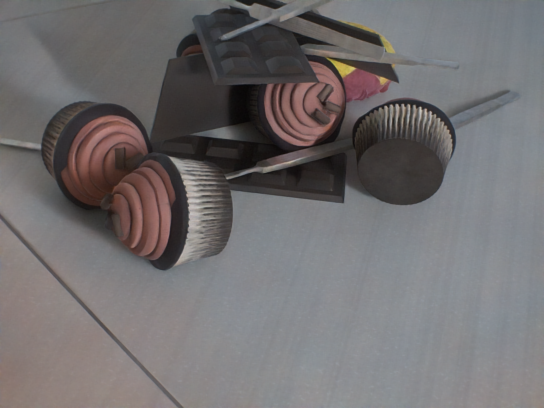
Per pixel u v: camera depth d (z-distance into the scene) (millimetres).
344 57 844
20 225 768
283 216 805
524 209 840
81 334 682
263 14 868
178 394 648
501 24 1115
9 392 635
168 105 839
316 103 830
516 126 944
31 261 736
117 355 669
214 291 728
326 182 831
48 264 737
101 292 717
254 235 783
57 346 671
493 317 731
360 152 813
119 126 763
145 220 709
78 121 760
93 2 1074
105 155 755
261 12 869
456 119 934
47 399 633
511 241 804
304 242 781
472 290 753
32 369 652
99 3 1075
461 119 935
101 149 753
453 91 986
